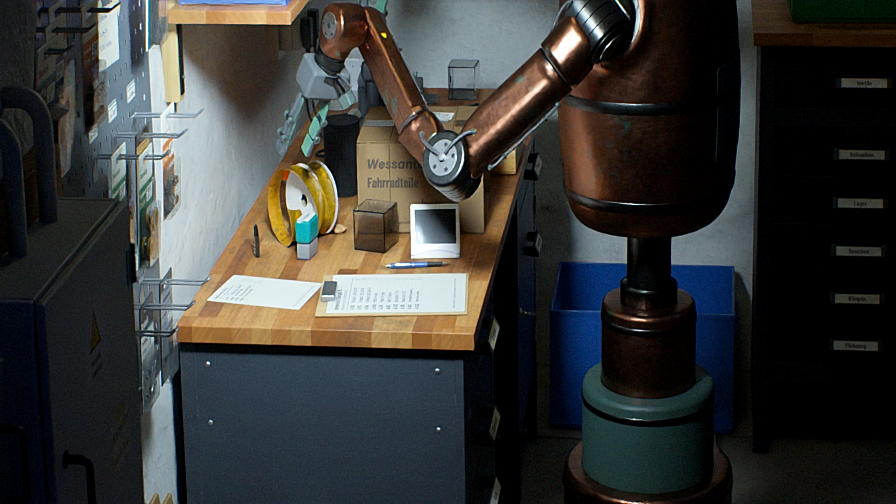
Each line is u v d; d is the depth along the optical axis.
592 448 4.541
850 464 5.835
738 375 6.428
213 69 4.710
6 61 2.596
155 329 4.128
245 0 4.211
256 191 5.198
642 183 4.270
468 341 4.194
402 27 6.350
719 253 6.387
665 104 4.219
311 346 4.262
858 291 5.771
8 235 2.491
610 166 4.283
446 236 4.604
